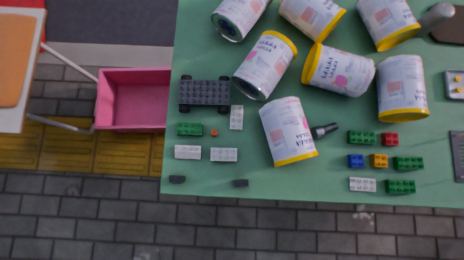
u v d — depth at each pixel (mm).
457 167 652
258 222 1331
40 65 1483
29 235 1308
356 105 684
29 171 1368
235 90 689
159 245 1307
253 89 623
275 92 689
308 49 713
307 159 656
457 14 727
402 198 639
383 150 661
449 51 716
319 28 640
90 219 1327
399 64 608
